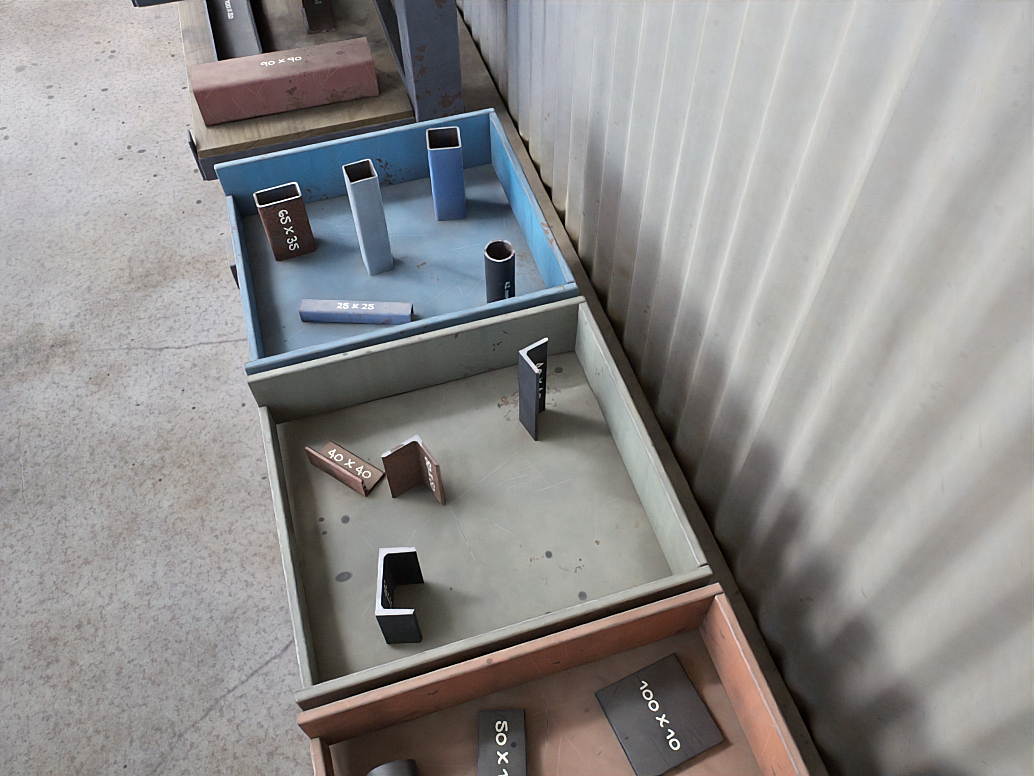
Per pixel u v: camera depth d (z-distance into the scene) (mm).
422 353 1072
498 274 1134
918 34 608
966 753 771
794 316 899
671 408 1340
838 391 819
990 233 600
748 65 843
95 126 2313
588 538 1010
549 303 1087
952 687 786
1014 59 525
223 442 1714
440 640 938
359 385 1086
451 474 1062
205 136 1694
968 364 642
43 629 1488
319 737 827
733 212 979
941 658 772
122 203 2131
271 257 1285
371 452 1081
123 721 1397
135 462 1687
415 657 825
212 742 1377
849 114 712
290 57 1698
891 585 821
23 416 1753
